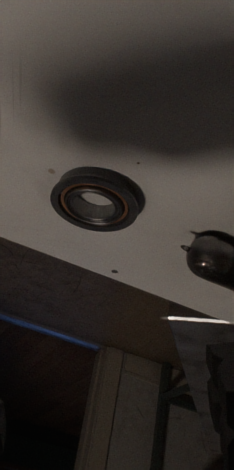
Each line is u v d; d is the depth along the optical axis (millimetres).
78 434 3908
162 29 154
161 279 271
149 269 265
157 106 177
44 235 255
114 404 2335
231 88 167
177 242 241
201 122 180
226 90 167
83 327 2315
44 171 215
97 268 273
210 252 220
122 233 242
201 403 629
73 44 163
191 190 209
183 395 2509
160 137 188
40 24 160
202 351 505
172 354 2393
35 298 2155
